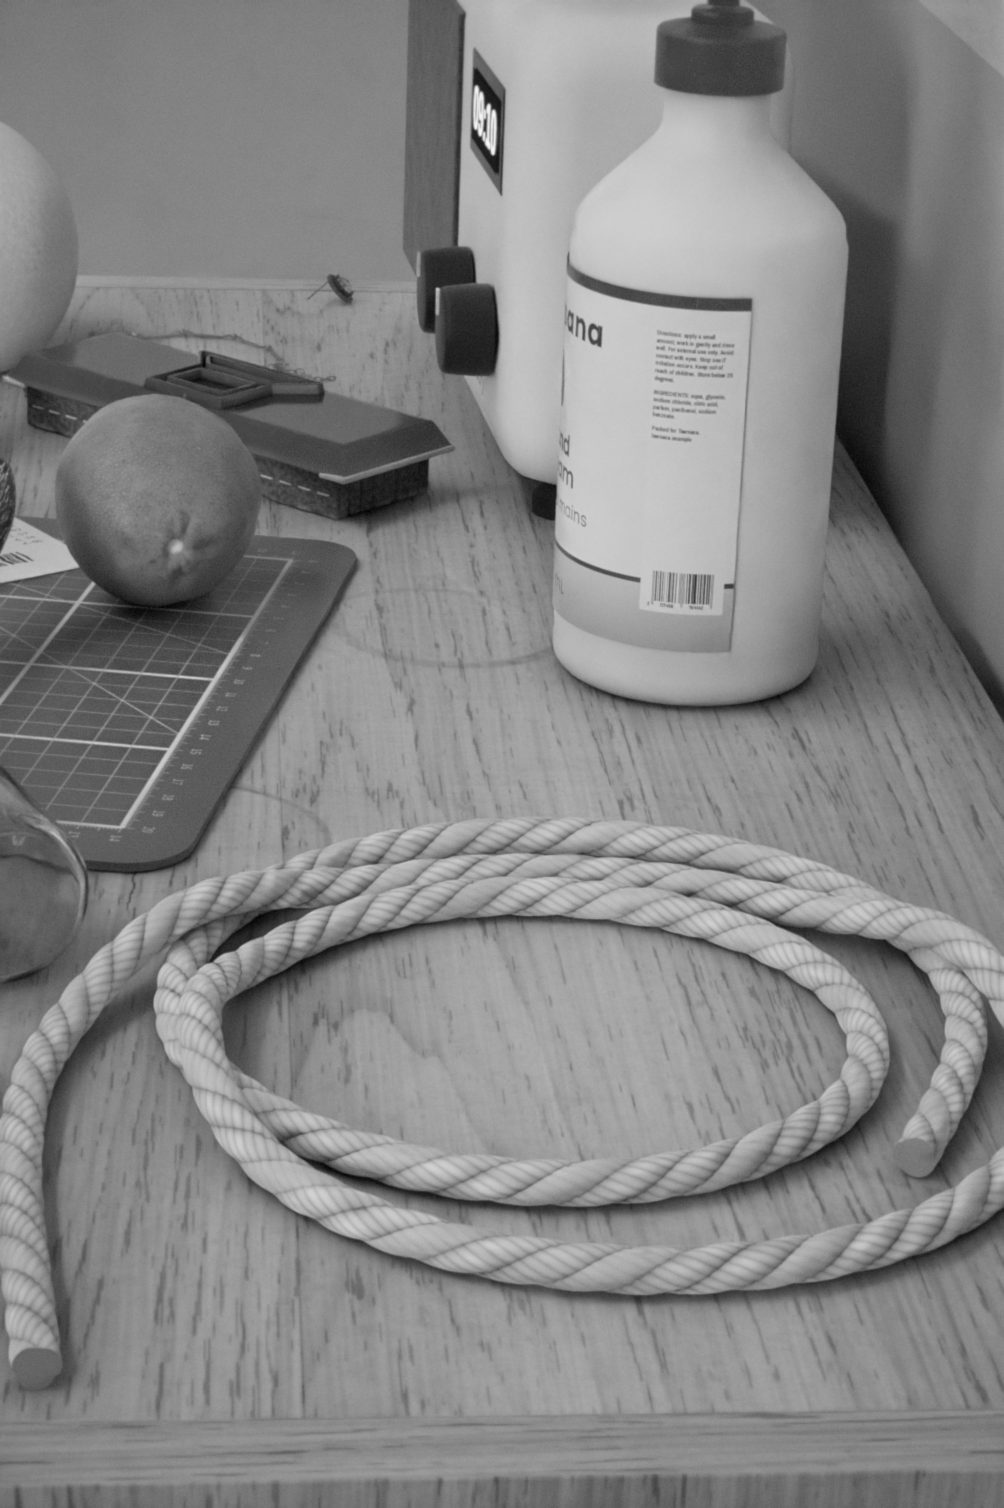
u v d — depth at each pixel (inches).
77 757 32.54
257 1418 22.30
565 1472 21.85
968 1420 22.59
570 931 29.55
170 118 103.89
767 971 28.95
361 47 103.56
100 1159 25.44
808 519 34.36
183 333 47.45
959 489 38.32
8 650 35.19
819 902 29.42
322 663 35.51
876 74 43.31
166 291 49.76
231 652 35.39
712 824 31.90
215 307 49.01
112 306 48.84
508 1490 21.82
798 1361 23.19
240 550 36.03
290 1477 21.68
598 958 29.06
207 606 36.70
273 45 103.31
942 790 32.90
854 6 44.85
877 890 30.62
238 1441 22.03
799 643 34.87
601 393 33.72
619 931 29.59
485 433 43.60
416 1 45.68
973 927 29.95
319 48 103.46
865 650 36.53
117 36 102.81
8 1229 23.82
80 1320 23.32
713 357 33.11
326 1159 25.30
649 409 33.44
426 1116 26.28
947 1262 24.51
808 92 48.35
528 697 34.82
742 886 29.80
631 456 33.70
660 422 33.44
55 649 35.27
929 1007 28.42
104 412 36.12
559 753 33.41
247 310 48.92
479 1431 22.24
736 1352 23.27
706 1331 23.51
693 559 33.90
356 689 34.84
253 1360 22.94
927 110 40.16
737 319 32.99
